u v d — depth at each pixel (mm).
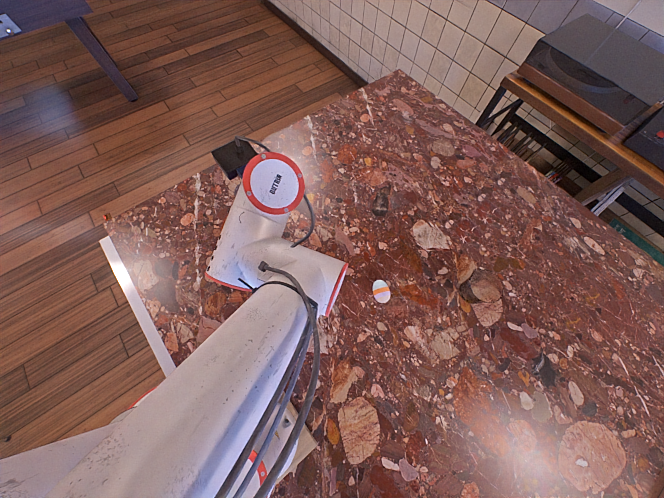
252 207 304
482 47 1343
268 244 308
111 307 1453
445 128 914
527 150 1247
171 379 147
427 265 701
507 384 590
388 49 1828
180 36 2508
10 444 1185
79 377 1308
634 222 1235
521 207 789
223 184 785
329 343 612
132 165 1858
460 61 1475
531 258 720
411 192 797
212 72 2302
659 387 597
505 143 1278
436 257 712
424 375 592
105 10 2658
